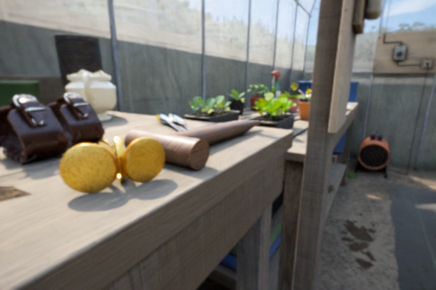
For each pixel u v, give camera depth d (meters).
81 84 0.441
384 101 2.599
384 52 2.412
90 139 0.281
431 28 2.441
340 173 1.864
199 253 0.206
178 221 0.170
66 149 0.249
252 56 1.846
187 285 0.197
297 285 0.515
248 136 0.349
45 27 0.708
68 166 0.158
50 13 0.704
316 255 0.480
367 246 1.338
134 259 0.140
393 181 2.229
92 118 0.279
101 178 0.167
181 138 0.215
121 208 0.149
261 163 0.292
